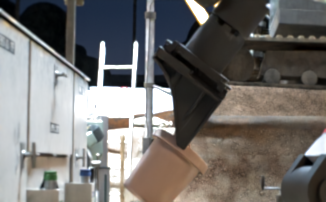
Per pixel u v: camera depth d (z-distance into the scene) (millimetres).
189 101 1008
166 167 1022
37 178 3340
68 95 4005
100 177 5505
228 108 6769
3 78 2636
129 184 1028
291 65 7144
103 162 5536
